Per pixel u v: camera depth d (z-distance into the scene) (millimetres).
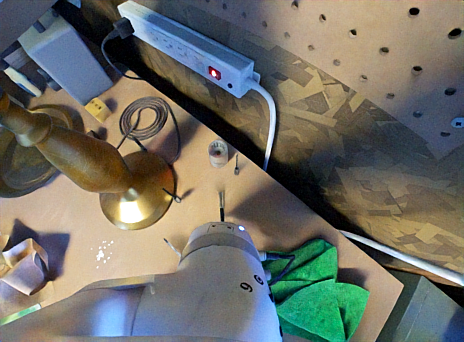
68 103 390
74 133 162
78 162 166
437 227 207
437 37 86
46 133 131
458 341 258
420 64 101
